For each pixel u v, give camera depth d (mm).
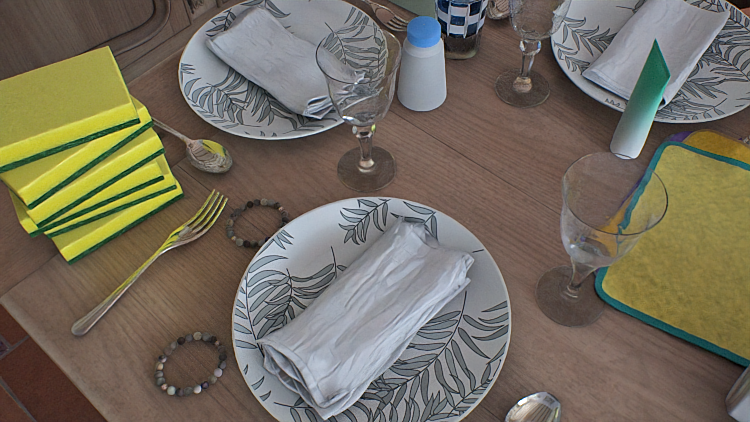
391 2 957
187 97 826
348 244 714
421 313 647
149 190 721
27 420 1409
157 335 668
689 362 636
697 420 604
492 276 671
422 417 598
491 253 712
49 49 1487
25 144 602
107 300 686
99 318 678
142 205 732
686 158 769
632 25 878
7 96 630
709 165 762
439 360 636
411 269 676
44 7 1426
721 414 607
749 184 745
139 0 1598
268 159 796
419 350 643
